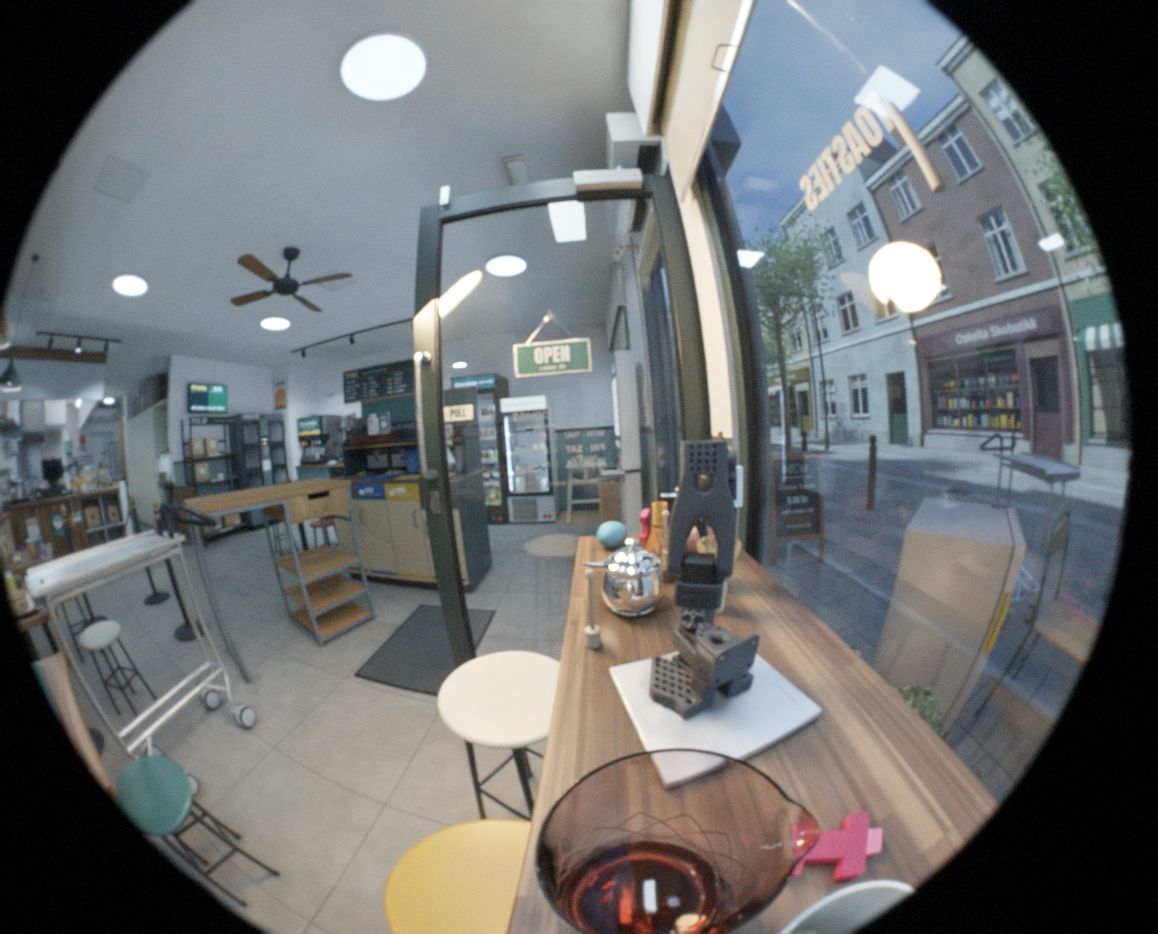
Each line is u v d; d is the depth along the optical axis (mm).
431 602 2180
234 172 767
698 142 562
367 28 395
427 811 590
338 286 2414
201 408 2953
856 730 140
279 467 4226
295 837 285
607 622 428
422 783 713
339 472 4423
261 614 1635
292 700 961
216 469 3274
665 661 297
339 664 1338
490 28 542
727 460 315
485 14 472
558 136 1199
